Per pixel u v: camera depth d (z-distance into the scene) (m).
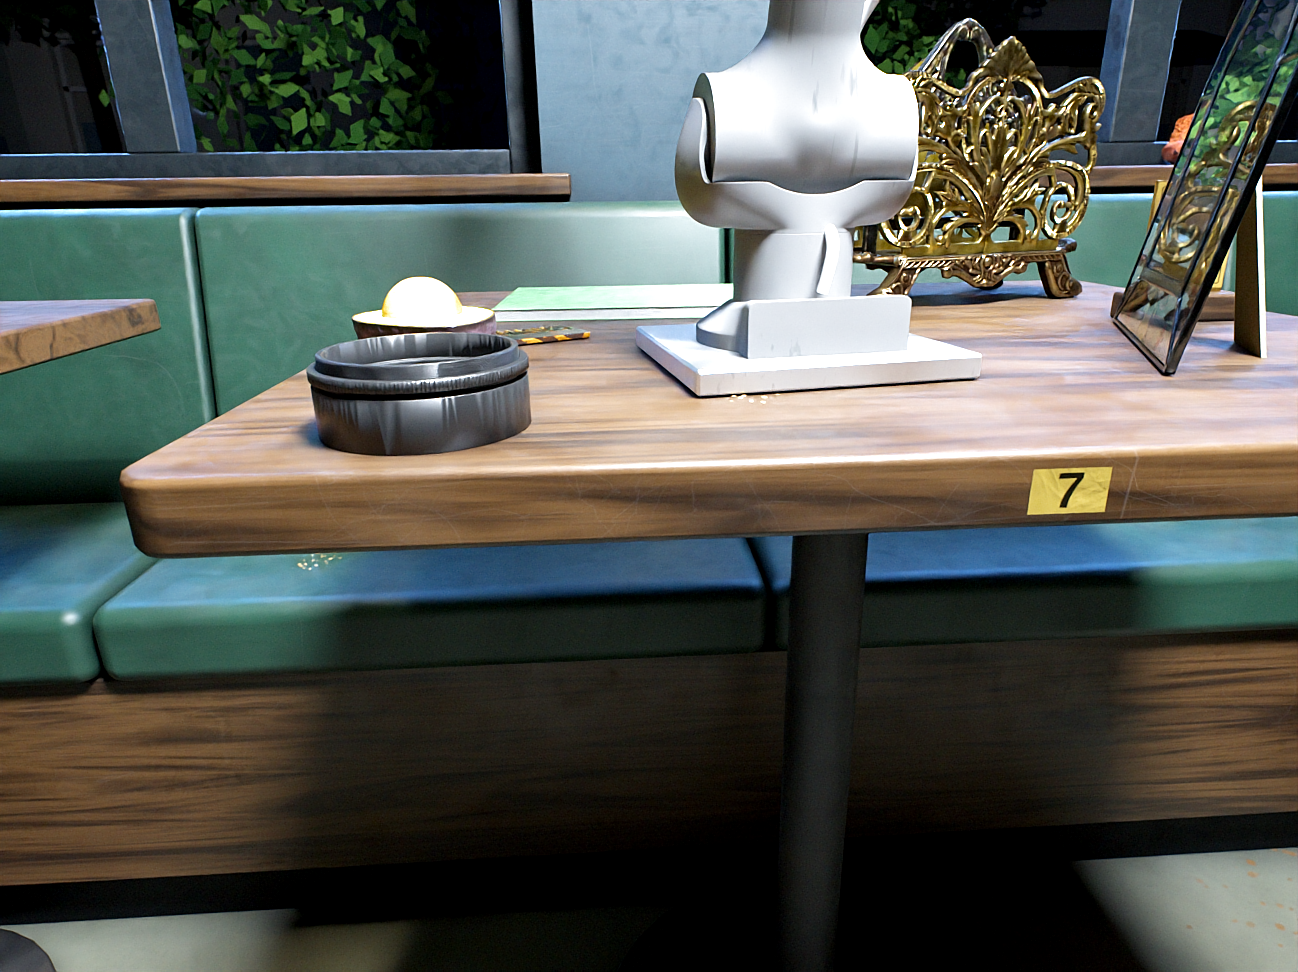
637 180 1.143
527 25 1.201
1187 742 0.960
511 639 0.834
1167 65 1.275
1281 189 1.204
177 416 1.075
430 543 0.292
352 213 1.048
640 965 0.910
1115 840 1.058
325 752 0.890
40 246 1.030
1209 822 1.058
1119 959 0.928
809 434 0.320
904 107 0.399
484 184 1.104
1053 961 0.927
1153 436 0.310
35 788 0.882
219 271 1.048
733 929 0.946
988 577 0.854
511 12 1.194
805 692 0.664
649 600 0.832
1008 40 0.619
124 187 1.078
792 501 0.295
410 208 1.055
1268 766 0.981
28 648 0.804
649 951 0.927
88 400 1.065
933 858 1.049
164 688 0.851
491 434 0.312
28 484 1.088
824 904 0.736
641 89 1.104
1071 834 1.050
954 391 0.387
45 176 1.228
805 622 0.645
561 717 0.893
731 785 0.939
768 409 0.359
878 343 0.412
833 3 0.366
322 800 0.911
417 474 0.284
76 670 0.818
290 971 0.928
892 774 0.949
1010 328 0.570
